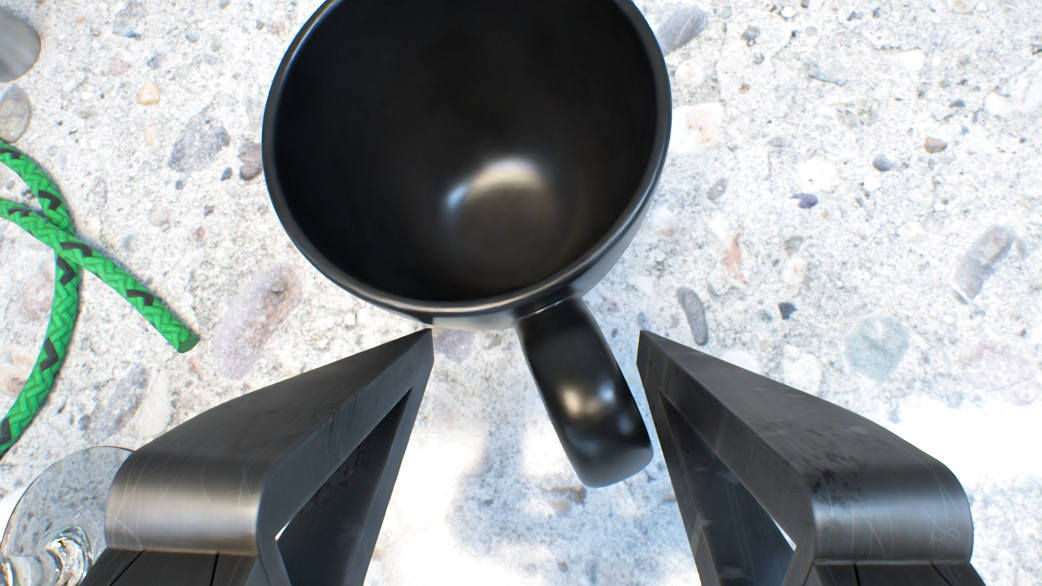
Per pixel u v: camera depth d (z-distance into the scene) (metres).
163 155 0.241
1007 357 0.187
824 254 0.201
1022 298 0.190
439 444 0.202
